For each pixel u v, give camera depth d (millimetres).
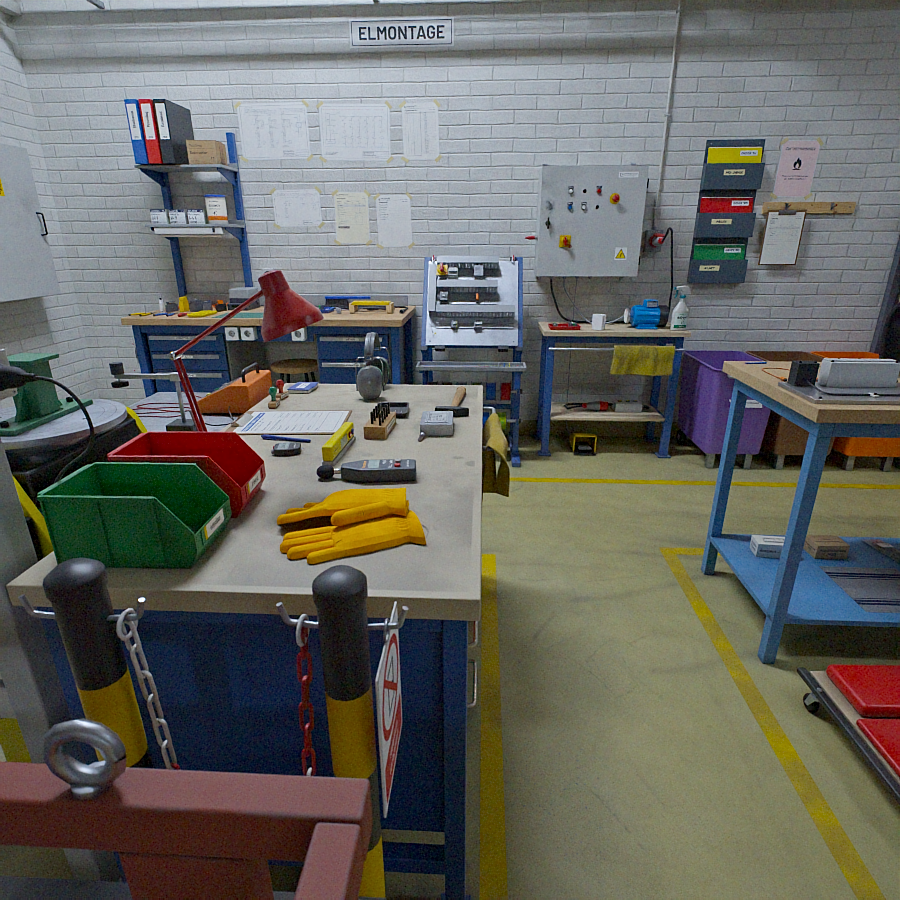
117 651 734
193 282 3809
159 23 3294
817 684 1657
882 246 3502
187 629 985
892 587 1956
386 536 999
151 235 3716
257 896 542
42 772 527
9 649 965
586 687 1767
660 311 3400
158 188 3611
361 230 3633
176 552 925
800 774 1478
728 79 3239
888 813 1377
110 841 510
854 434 1575
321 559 951
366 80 3338
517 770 1491
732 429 2132
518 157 3438
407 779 1084
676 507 2953
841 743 1569
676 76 3248
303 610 878
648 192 3467
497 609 2140
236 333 3191
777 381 1821
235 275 3777
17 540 946
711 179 3377
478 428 1630
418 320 3817
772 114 3288
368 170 3508
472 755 1535
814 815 1372
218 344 3287
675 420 3965
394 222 3606
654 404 3839
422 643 968
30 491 1141
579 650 1926
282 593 871
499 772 1485
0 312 3281
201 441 1198
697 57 3210
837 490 3149
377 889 847
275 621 916
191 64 3358
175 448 1204
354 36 3261
